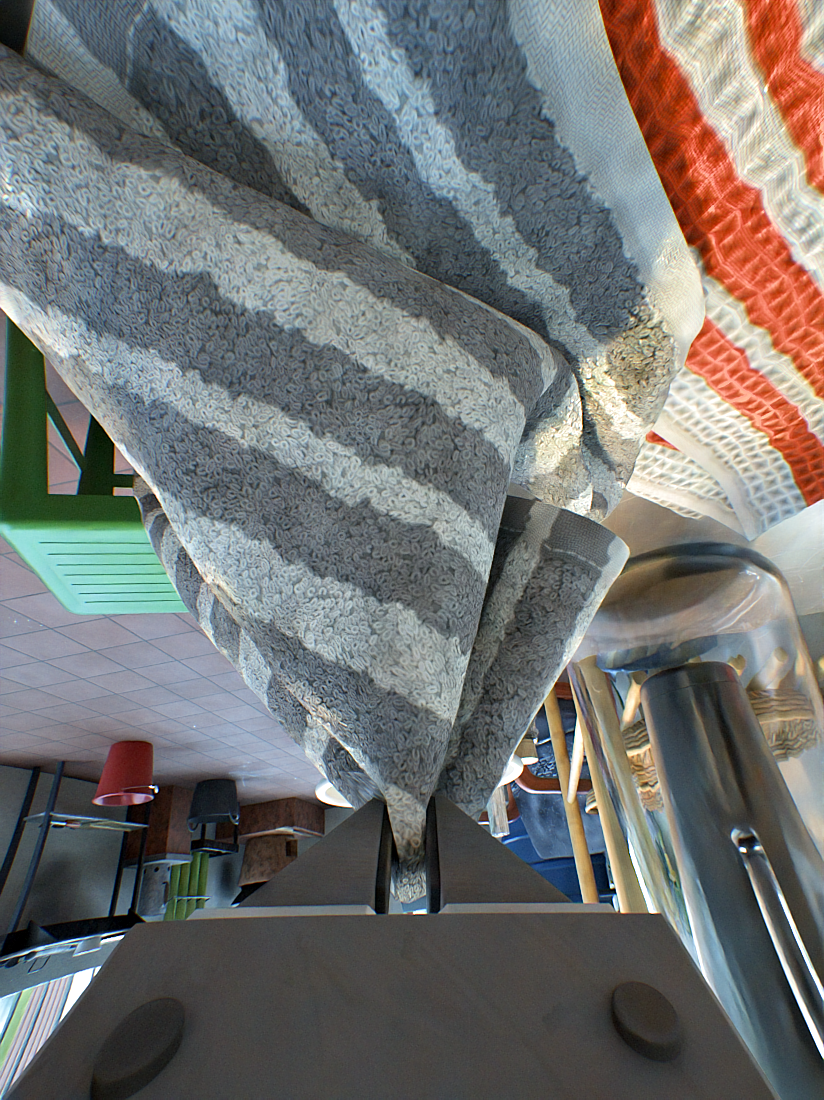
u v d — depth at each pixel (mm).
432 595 119
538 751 2323
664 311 149
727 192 136
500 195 125
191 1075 52
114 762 2986
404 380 122
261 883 4739
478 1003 58
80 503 802
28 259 130
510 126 114
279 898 93
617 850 552
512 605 144
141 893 3777
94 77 126
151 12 119
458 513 123
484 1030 55
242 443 120
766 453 226
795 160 134
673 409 200
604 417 184
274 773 4054
